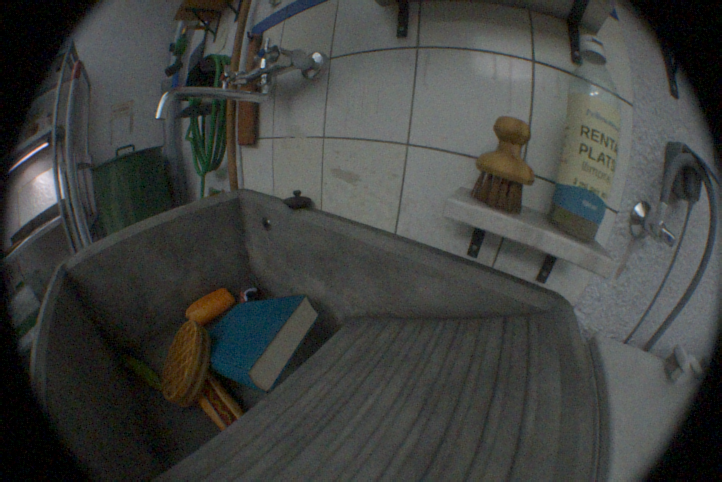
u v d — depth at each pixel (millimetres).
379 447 133
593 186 114
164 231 337
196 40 515
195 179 837
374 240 318
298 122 363
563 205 144
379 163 311
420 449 120
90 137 343
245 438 153
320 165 373
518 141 152
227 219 480
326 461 125
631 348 107
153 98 609
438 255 279
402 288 314
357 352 278
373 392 198
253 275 584
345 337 333
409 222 321
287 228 415
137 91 493
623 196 133
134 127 588
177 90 173
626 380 76
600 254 116
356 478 105
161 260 344
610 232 154
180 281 398
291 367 392
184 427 202
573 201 133
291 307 340
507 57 155
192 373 228
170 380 233
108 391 115
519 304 222
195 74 417
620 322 163
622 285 157
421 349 247
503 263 261
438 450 111
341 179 359
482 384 160
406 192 306
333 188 375
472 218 180
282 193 458
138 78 451
